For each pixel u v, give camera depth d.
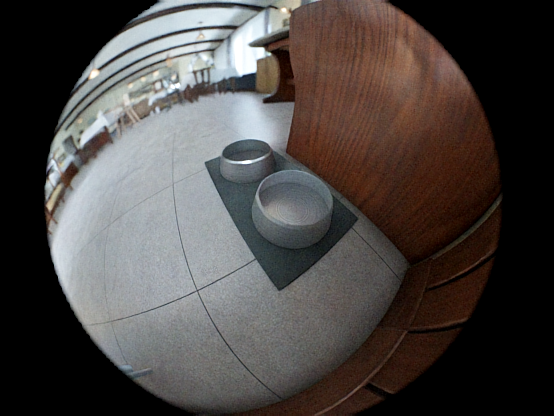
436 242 0.116
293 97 1.331
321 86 0.207
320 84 0.206
